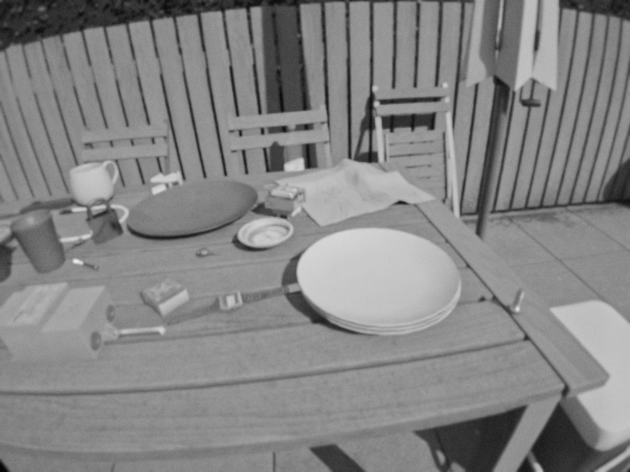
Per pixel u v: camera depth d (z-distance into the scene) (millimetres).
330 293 443
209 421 312
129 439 293
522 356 355
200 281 513
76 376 358
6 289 509
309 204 732
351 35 1613
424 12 1585
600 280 1538
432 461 908
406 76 1724
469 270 500
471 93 1790
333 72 1687
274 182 872
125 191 880
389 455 935
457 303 446
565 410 648
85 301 398
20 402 321
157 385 351
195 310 452
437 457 916
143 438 295
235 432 301
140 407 325
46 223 527
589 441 572
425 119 1839
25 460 884
